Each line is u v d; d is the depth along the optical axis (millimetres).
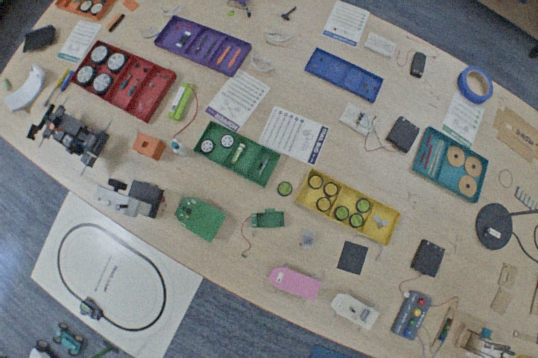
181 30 772
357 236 664
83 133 659
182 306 1231
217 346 1198
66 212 1309
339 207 667
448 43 1537
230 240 660
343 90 739
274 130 714
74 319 1201
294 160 700
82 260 1262
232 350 1196
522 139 719
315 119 722
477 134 720
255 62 753
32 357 1063
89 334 1189
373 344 611
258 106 727
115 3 803
